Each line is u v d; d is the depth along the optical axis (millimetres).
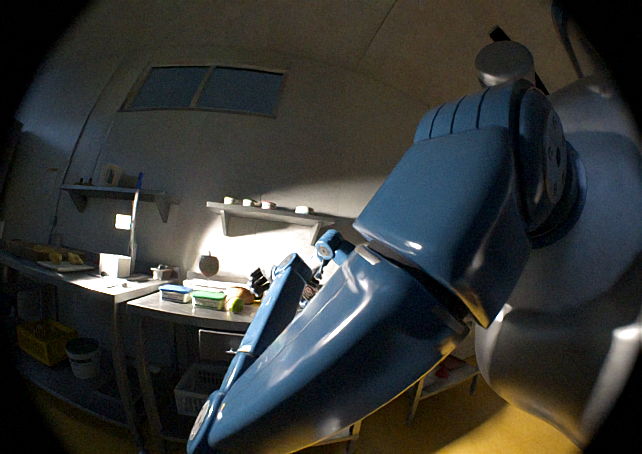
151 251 1096
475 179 76
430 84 1689
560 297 108
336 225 1500
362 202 1582
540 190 76
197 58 1260
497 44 176
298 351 124
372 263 111
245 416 121
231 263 1263
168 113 1174
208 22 1031
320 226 1405
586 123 72
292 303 448
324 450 747
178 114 1201
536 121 64
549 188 74
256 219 1330
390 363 101
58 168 787
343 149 1581
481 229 72
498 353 155
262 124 1401
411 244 89
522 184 80
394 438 821
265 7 987
